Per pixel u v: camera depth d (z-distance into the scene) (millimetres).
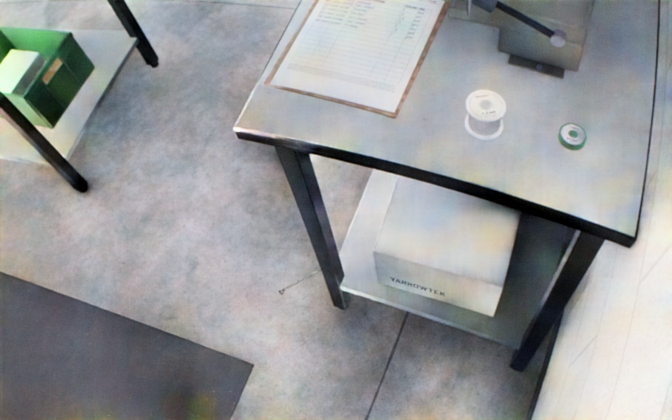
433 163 774
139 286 1883
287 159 976
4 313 2034
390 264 1316
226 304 1770
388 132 808
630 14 724
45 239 2064
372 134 815
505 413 1440
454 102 786
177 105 2036
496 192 737
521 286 1331
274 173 1834
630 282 715
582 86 726
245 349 1715
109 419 1794
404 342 1573
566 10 633
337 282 1453
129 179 2012
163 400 1753
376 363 1584
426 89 806
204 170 1921
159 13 2212
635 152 679
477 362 1496
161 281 1862
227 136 1929
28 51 1954
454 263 1220
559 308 1011
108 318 1886
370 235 1489
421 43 824
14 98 1806
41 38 1907
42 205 2114
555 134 725
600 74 721
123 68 2180
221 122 1953
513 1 669
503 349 1480
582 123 715
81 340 1898
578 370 928
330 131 838
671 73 668
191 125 1990
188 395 1732
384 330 1599
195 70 2057
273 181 1827
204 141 1953
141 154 2025
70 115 1950
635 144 682
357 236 1500
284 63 893
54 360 1913
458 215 1243
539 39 710
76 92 1963
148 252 1906
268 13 2029
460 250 1223
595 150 700
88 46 2030
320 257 1343
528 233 1354
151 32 2192
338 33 877
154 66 2120
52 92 1866
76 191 2077
